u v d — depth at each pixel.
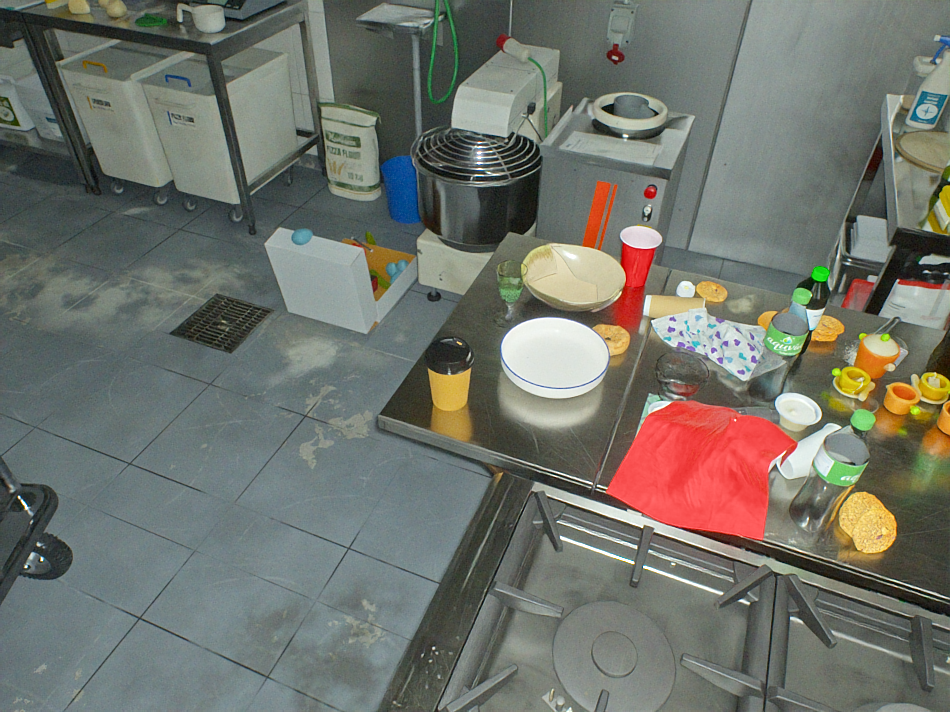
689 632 1.048
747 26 2.631
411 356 2.706
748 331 1.506
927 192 2.002
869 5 2.448
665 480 1.211
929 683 0.920
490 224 2.525
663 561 1.111
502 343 1.419
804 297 1.221
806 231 3.023
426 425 1.317
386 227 3.412
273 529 2.110
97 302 2.932
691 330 1.521
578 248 1.667
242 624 1.884
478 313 1.575
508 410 1.349
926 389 1.365
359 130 3.359
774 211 3.022
